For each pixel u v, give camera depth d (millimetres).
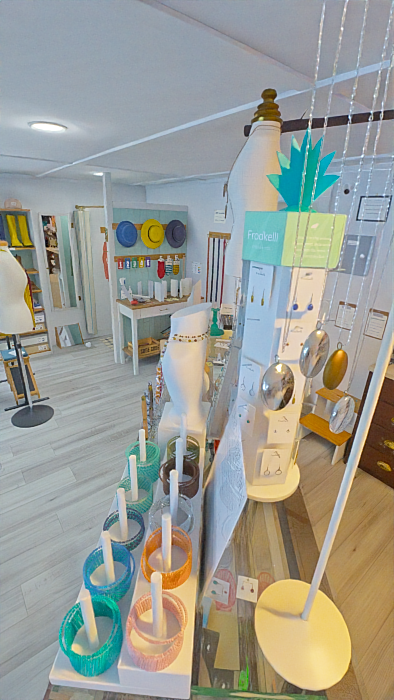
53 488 2205
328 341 218
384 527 2008
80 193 4170
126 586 444
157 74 969
